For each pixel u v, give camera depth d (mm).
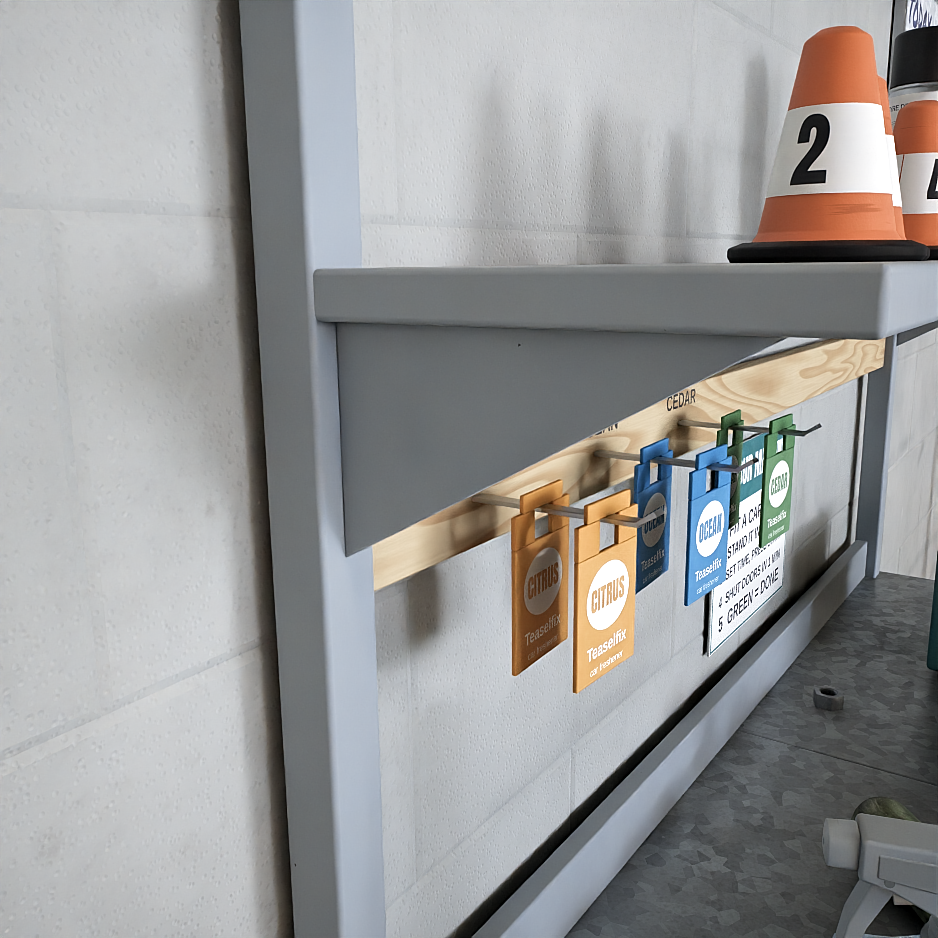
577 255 671
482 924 662
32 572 350
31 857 363
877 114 481
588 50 649
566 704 735
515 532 484
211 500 418
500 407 360
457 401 372
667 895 749
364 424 403
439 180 528
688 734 884
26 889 363
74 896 381
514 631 496
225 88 399
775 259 482
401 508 399
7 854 354
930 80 841
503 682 649
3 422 335
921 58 841
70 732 373
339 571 422
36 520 349
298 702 440
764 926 713
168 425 394
